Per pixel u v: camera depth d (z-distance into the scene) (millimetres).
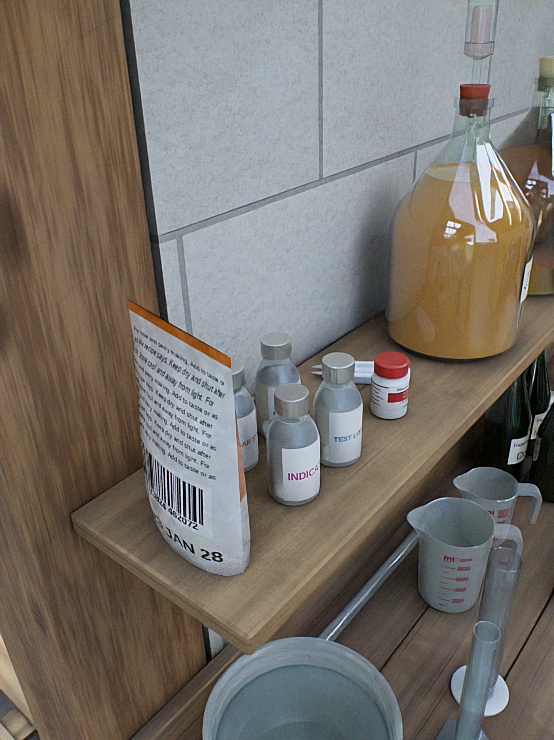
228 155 631
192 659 836
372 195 855
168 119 563
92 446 599
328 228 799
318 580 537
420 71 859
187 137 585
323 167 755
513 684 927
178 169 588
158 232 591
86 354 563
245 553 521
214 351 437
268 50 631
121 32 499
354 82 754
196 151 598
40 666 714
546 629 1006
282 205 717
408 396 751
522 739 857
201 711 846
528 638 995
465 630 1012
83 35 475
